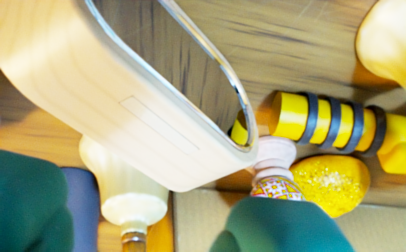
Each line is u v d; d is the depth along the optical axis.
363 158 0.391
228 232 0.066
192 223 0.384
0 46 0.180
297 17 0.266
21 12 0.174
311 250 0.059
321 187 0.365
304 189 0.370
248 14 0.261
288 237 0.058
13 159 0.058
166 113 0.203
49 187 0.058
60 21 0.169
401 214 0.461
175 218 0.383
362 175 0.372
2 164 0.057
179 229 0.377
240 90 0.282
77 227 0.338
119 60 0.177
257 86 0.310
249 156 0.254
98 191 0.377
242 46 0.280
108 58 0.175
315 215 0.064
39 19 0.171
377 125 0.300
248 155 0.253
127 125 0.207
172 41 0.227
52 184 0.059
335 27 0.274
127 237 0.303
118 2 0.195
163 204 0.319
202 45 0.260
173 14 0.242
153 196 0.312
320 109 0.300
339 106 0.300
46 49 0.175
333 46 0.286
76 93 0.189
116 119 0.204
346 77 0.309
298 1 0.257
